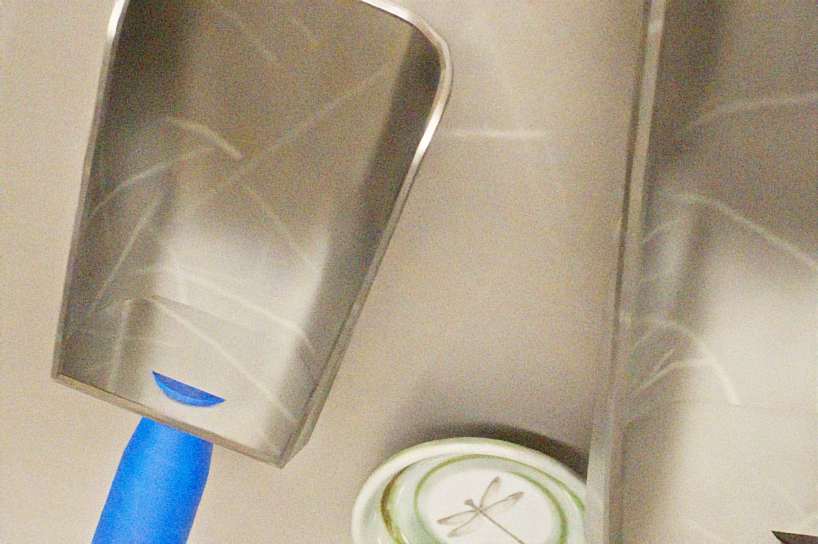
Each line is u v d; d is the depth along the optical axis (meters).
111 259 0.299
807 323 0.285
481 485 0.336
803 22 0.238
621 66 0.254
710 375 0.301
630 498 0.272
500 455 0.307
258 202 0.298
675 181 0.256
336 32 0.263
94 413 0.366
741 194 0.266
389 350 0.322
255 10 0.264
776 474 0.279
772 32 0.241
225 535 0.391
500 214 0.285
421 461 0.330
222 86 0.278
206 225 0.307
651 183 0.246
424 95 0.253
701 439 0.292
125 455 0.308
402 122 0.264
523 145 0.272
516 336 0.309
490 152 0.275
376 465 0.353
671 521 0.265
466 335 0.312
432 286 0.304
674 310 0.286
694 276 0.283
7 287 0.339
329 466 0.358
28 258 0.330
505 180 0.279
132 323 0.311
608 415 0.223
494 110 0.267
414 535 0.355
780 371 0.296
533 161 0.274
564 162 0.272
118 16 0.230
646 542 0.258
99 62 0.283
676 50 0.229
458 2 0.253
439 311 0.309
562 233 0.285
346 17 0.260
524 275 0.295
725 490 0.274
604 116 0.262
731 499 0.271
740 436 0.293
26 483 0.397
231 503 0.380
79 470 0.386
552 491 0.330
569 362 0.310
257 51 0.270
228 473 0.370
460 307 0.306
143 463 0.302
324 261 0.305
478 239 0.291
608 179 0.272
